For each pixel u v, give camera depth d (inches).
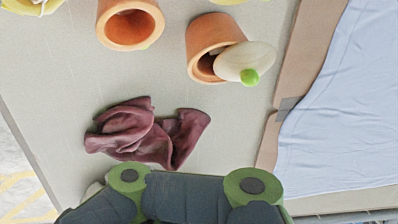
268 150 21.92
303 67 16.91
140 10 14.37
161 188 5.24
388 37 15.55
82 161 23.60
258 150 22.14
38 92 18.79
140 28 14.26
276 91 18.11
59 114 20.09
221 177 5.16
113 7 12.94
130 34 14.39
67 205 28.24
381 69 16.94
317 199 27.36
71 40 16.27
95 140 20.83
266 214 4.51
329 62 16.47
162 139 19.84
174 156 20.10
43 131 21.24
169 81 18.16
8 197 107.47
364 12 14.60
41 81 18.19
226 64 14.09
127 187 5.39
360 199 27.34
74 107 19.65
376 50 16.05
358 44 15.73
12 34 16.03
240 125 20.76
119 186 5.44
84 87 18.50
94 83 18.28
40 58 17.06
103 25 13.53
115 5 12.91
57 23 15.59
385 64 16.71
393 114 19.35
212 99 19.13
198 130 19.51
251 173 5.04
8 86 18.47
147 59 17.09
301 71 17.09
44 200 108.79
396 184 24.93
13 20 15.48
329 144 21.39
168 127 20.01
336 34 15.41
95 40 16.26
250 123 20.62
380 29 15.23
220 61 14.17
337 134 20.67
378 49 16.02
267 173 4.98
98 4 13.97
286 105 18.85
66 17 15.36
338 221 32.50
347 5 14.38
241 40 13.86
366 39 15.56
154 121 20.52
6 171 96.63
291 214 29.28
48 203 110.22
